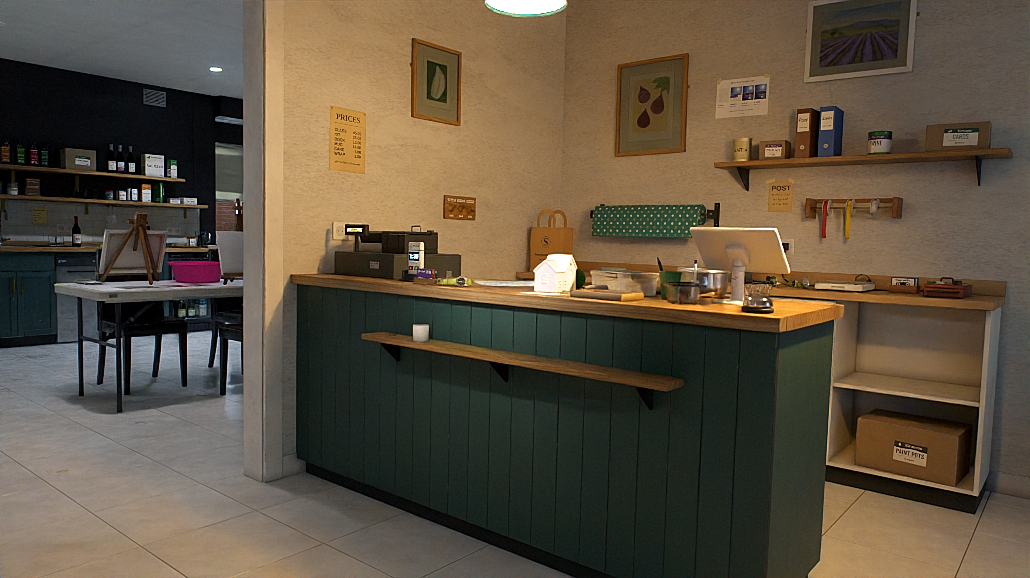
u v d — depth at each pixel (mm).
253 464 3146
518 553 2456
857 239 3558
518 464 2387
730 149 3960
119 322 4205
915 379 3372
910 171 3396
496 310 2424
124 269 4744
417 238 3068
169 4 4975
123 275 5006
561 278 2458
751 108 3873
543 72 4480
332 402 3038
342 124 3318
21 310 6418
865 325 3525
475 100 4012
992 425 3196
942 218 3319
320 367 3084
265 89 2986
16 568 2267
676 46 4143
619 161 4416
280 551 2441
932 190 3341
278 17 3010
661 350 2030
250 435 3152
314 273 3252
